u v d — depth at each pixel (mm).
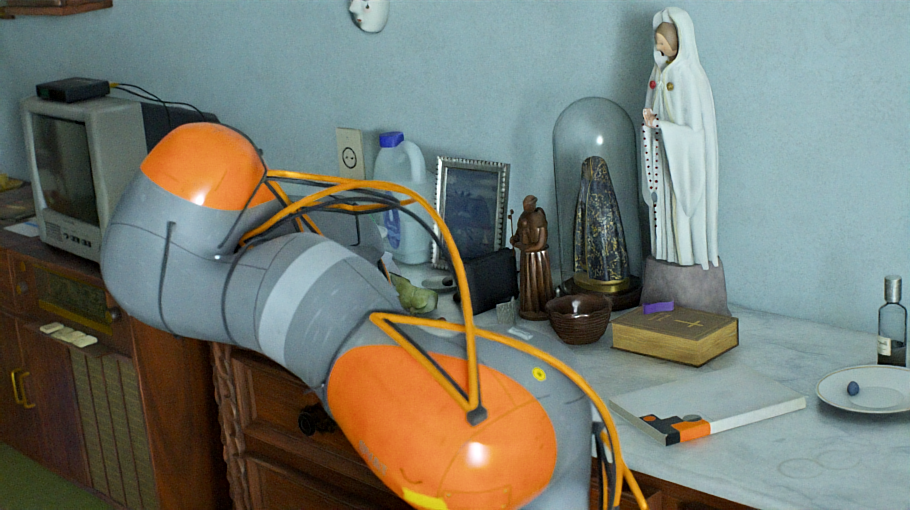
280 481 2301
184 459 2826
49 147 2862
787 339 1952
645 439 1665
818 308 2029
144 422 2756
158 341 2746
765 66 1998
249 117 2999
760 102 2020
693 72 1967
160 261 1402
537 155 2387
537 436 1205
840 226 1967
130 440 2829
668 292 2039
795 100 1974
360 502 2113
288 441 2231
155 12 3185
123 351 2774
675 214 2013
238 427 2346
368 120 2701
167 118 2804
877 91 1869
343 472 2117
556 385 1243
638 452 1630
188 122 2851
